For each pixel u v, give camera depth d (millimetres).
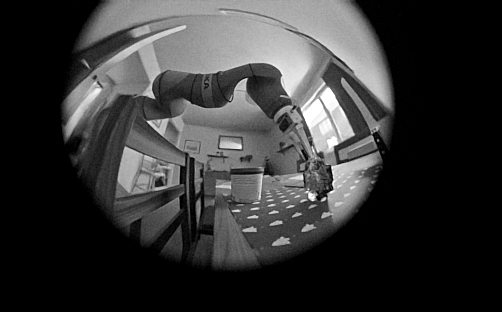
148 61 1210
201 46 1314
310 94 1625
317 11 57
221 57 1478
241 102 2366
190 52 1390
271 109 259
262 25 987
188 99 323
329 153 919
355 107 552
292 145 1895
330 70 962
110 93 1554
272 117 280
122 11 60
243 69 274
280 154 2463
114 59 198
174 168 2428
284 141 2425
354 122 547
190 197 358
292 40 1068
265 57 1410
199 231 216
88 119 809
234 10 315
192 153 2870
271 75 251
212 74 317
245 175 227
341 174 141
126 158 788
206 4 216
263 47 1272
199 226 250
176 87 294
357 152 114
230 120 3077
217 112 2757
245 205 160
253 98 326
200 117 3034
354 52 84
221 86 291
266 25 975
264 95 275
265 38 1146
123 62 1288
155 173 1057
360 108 110
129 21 162
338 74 808
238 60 1509
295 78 1649
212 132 3452
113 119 66
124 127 78
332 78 955
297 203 108
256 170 235
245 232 55
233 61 1530
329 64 978
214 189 1924
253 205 155
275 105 247
